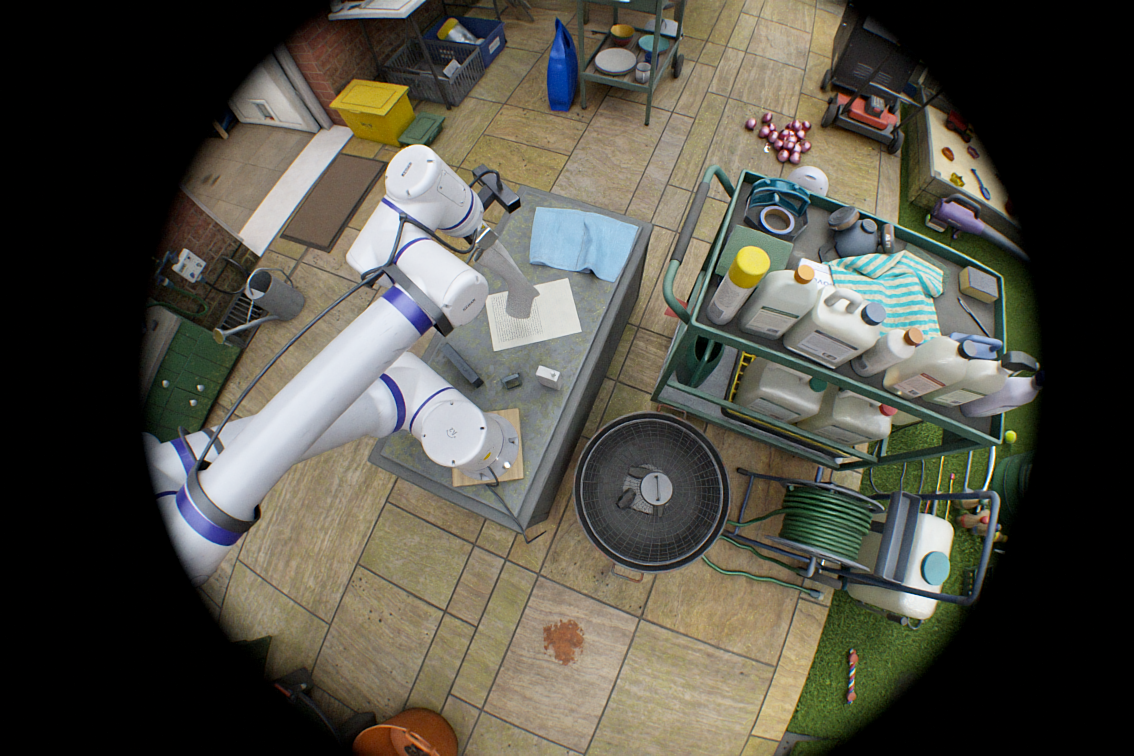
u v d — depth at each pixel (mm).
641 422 1461
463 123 2383
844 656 1447
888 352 784
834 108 2188
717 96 2416
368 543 1631
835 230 991
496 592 1565
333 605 1548
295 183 2288
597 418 1782
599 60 2169
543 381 1198
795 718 1377
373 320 552
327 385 520
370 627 1522
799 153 2177
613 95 2428
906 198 2154
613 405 1799
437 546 1626
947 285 980
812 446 1516
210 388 1749
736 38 2632
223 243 1868
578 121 2363
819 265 927
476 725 1401
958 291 974
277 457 492
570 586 1569
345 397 541
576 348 1283
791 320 828
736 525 1568
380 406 862
